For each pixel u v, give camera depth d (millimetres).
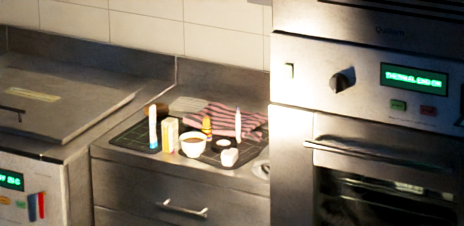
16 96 4485
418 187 3621
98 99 4444
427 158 3417
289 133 3601
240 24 4444
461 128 3356
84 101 4431
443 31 3314
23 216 4225
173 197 4069
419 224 3891
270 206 3703
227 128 4207
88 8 4736
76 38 4781
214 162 4020
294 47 3526
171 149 4084
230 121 4278
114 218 4210
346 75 3474
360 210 4238
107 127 4288
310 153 3587
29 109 4379
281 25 3537
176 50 4603
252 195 3924
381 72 3419
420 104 3393
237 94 4512
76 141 4193
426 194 3536
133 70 4697
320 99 3534
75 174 4135
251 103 4442
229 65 4497
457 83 3325
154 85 4609
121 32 4696
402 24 3363
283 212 3687
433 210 4098
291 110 3576
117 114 4383
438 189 3428
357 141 3504
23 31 4893
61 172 4097
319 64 3504
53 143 4183
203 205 4021
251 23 4421
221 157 4016
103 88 4532
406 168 3456
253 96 4482
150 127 4106
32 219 4210
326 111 3554
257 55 4447
